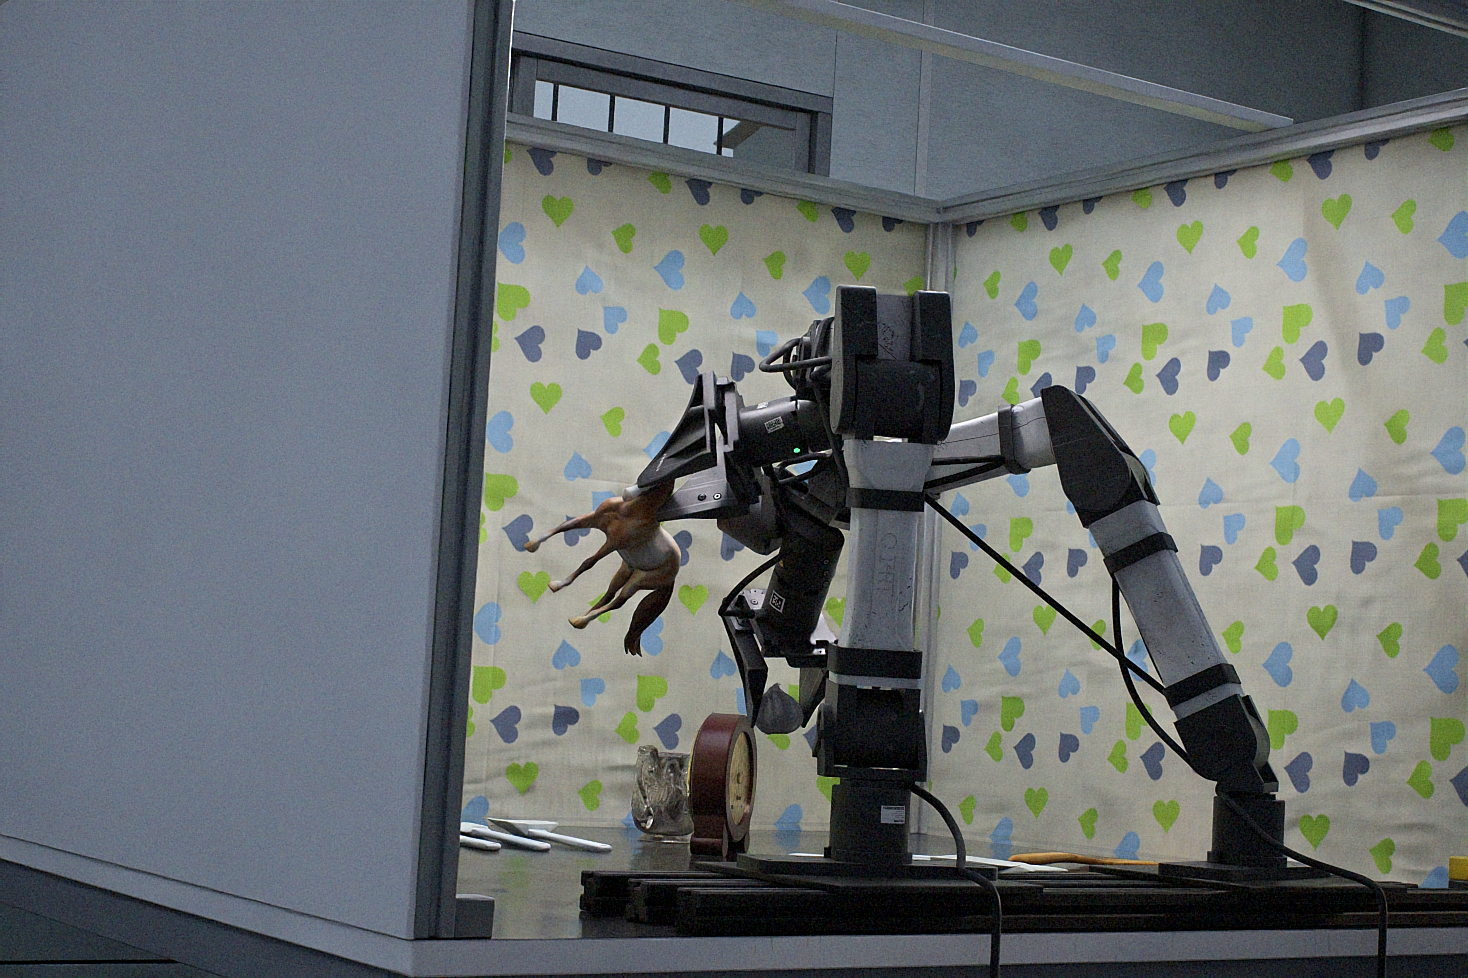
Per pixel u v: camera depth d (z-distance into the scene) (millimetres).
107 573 2102
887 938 1794
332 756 1691
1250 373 2791
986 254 3209
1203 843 2784
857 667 1902
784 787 3109
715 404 2228
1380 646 2595
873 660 1903
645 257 3020
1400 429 2600
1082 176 3020
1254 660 2745
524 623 2904
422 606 1598
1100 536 2187
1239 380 2805
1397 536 2590
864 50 4373
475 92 1626
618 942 1664
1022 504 3102
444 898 1591
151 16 2141
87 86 2270
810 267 3163
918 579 3217
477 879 2079
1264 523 2752
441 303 1616
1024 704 3063
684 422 2234
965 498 3198
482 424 1620
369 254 1717
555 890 2013
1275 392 2756
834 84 4335
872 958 1786
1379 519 2613
